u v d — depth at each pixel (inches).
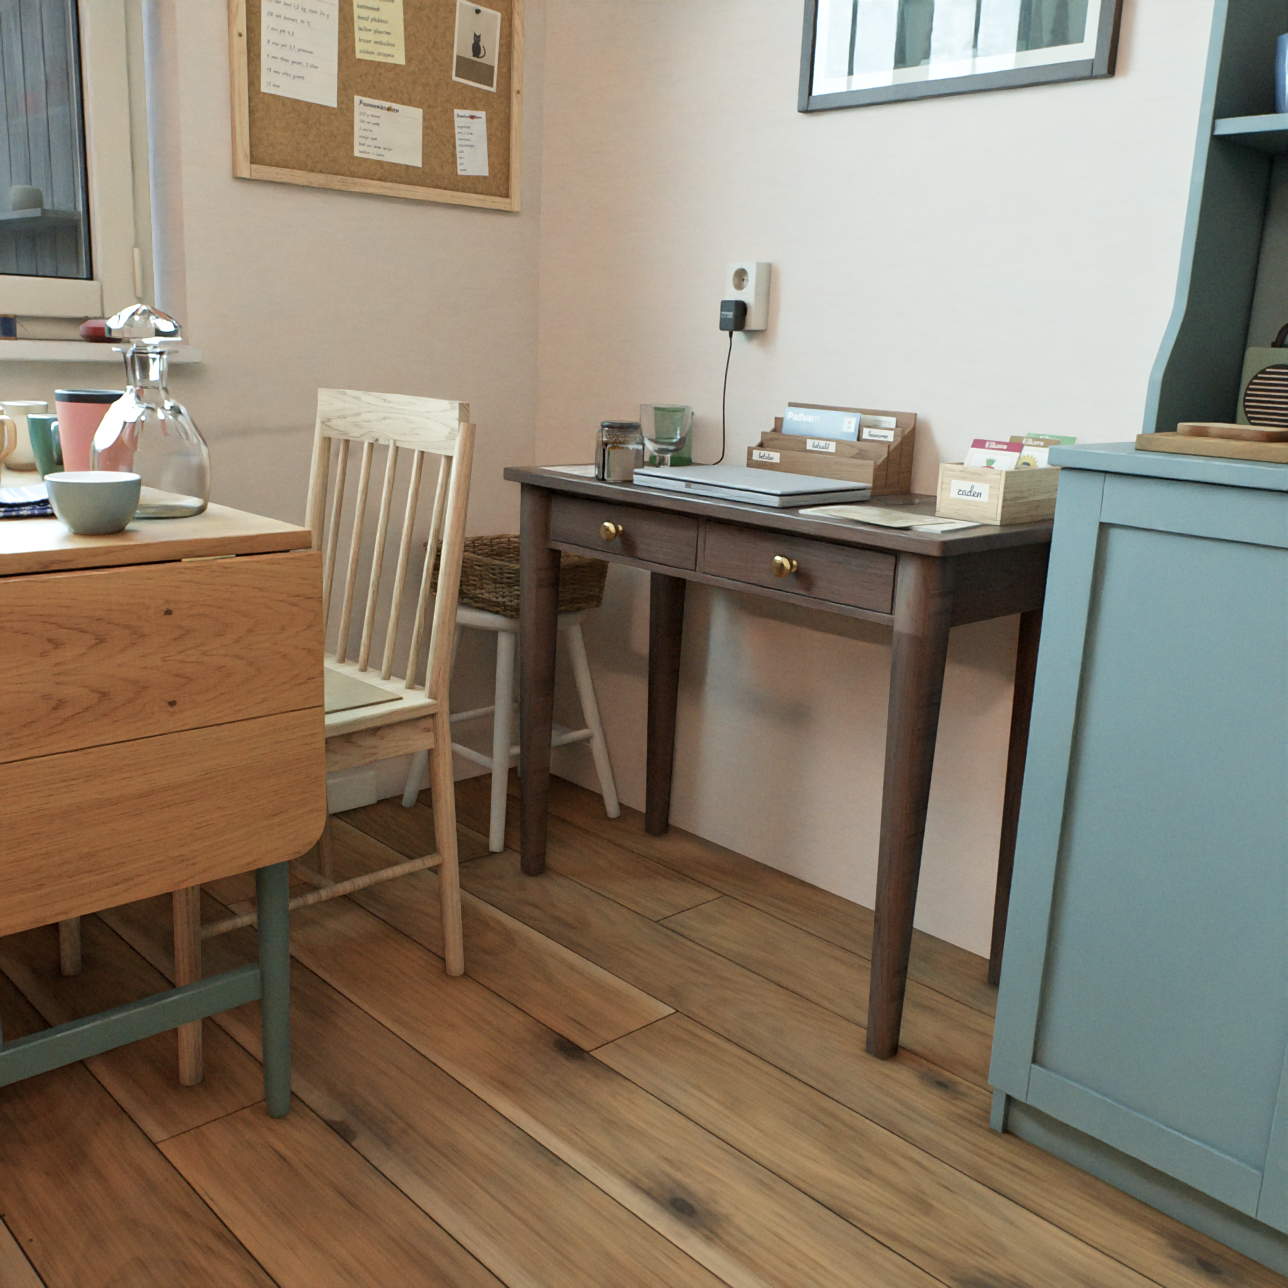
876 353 83.60
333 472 97.60
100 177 83.15
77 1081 65.66
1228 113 59.77
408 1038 71.00
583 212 102.30
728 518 72.31
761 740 95.56
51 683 49.53
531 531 87.04
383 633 103.60
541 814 92.28
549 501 86.21
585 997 76.25
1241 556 51.92
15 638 48.28
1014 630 78.82
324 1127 62.79
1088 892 58.88
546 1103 65.57
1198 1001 55.69
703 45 90.95
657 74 94.54
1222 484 52.17
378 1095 65.62
